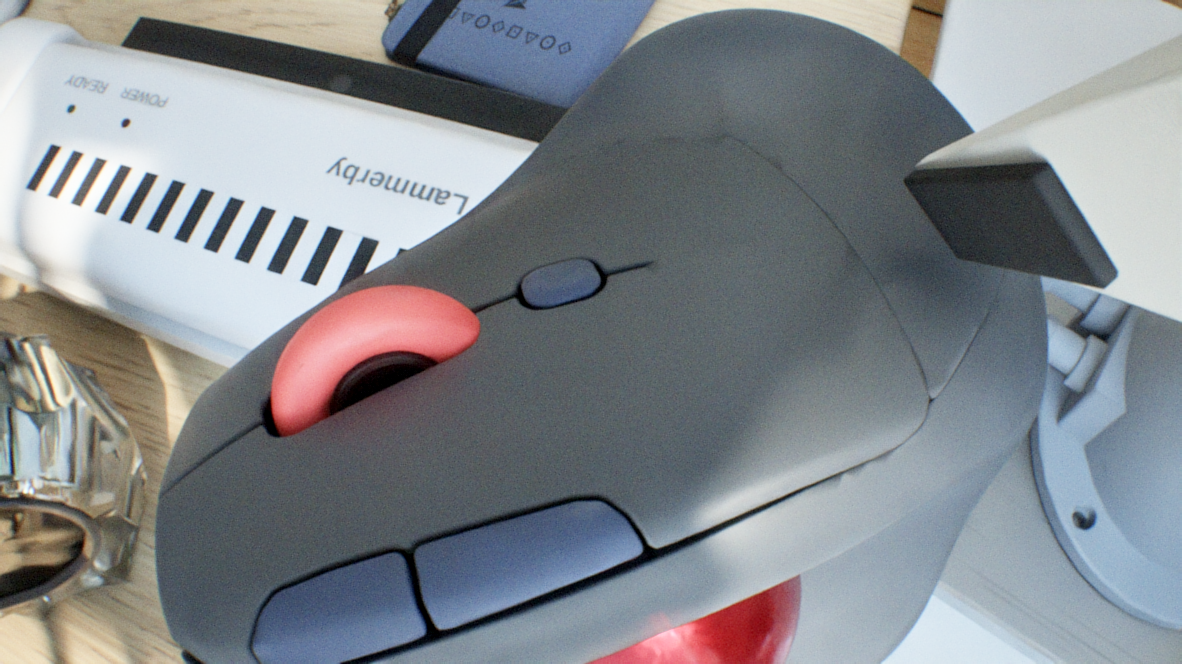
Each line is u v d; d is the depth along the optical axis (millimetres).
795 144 110
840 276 90
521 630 69
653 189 105
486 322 89
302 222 304
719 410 77
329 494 75
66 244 312
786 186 102
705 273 90
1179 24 384
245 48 378
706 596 73
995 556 290
